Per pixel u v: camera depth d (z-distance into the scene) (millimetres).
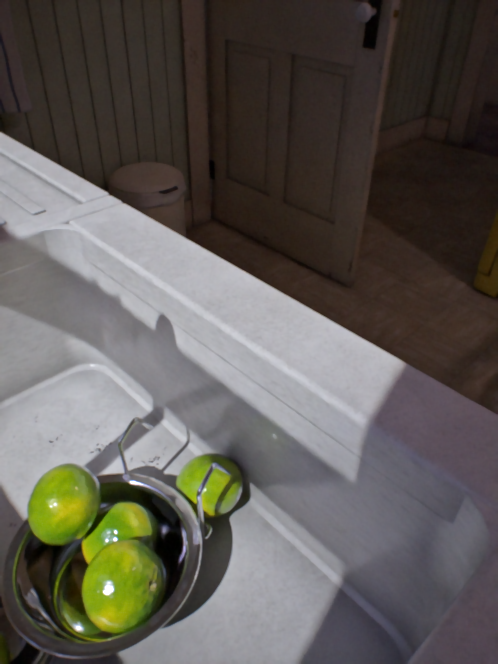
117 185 1963
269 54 1972
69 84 1866
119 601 383
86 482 437
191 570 428
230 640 437
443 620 260
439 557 362
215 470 500
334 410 378
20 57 1719
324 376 394
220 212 2569
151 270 508
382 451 359
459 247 2448
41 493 424
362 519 413
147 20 1955
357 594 465
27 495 543
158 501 490
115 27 1887
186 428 589
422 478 341
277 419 442
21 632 390
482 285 2127
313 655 429
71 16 1769
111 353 662
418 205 2799
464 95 3356
